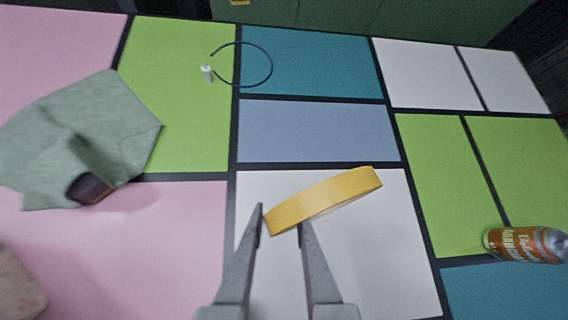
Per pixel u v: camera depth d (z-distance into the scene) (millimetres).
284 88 519
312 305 99
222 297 95
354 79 566
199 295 335
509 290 412
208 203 390
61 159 290
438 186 478
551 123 619
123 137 402
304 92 523
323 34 616
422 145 516
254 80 515
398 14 745
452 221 450
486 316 387
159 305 323
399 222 432
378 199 444
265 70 532
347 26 774
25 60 445
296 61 559
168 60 499
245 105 483
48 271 318
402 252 409
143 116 434
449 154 517
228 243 370
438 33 835
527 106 632
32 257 321
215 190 401
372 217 427
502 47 1451
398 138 513
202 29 553
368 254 398
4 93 411
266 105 492
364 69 586
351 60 592
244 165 429
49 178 280
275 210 147
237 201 400
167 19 549
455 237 437
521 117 609
